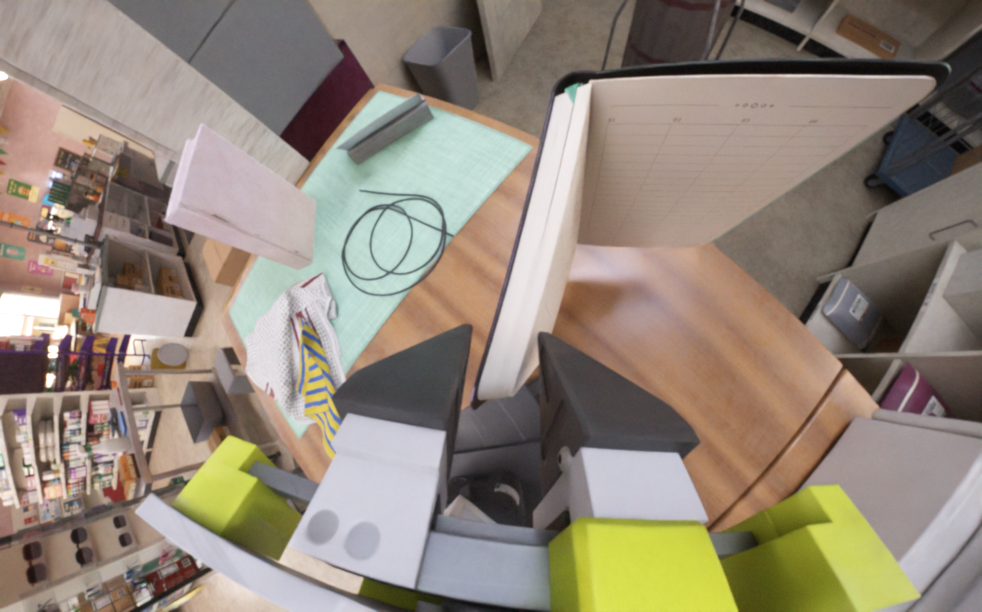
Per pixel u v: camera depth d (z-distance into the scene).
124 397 1.015
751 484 0.186
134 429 0.960
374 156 0.369
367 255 0.355
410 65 1.046
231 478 0.051
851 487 0.114
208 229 0.244
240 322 0.459
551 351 0.079
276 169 0.392
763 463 0.180
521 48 1.246
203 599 2.177
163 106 0.212
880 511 0.085
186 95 0.223
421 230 0.328
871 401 0.137
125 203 2.200
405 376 0.060
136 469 0.867
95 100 0.154
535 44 1.216
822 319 0.619
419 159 0.339
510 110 1.246
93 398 1.967
